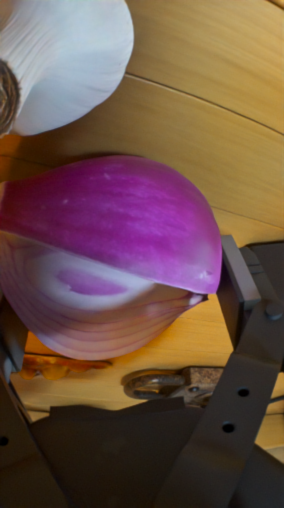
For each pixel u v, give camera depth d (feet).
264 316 0.300
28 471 0.179
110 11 0.183
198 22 0.295
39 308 0.352
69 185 0.295
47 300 0.352
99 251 0.272
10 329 0.360
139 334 0.422
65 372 0.853
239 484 0.185
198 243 0.302
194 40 0.311
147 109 0.374
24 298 0.342
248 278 0.348
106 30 0.185
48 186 0.296
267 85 0.352
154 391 1.014
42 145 0.398
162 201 0.297
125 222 0.279
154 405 0.249
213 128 0.397
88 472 0.204
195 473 0.173
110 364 0.870
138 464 0.207
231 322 0.366
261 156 0.431
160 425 0.231
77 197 0.288
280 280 0.500
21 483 0.171
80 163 0.323
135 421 0.236
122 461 0.210
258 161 0.437
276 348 0.270
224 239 0.408
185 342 0.817
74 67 0.185
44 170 0.427
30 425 0.240
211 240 0.318
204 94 0.362
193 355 0.880
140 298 0.398
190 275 0.290
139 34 0.304
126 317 0.400
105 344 0.405
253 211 0.507
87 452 0.217
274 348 0.270
